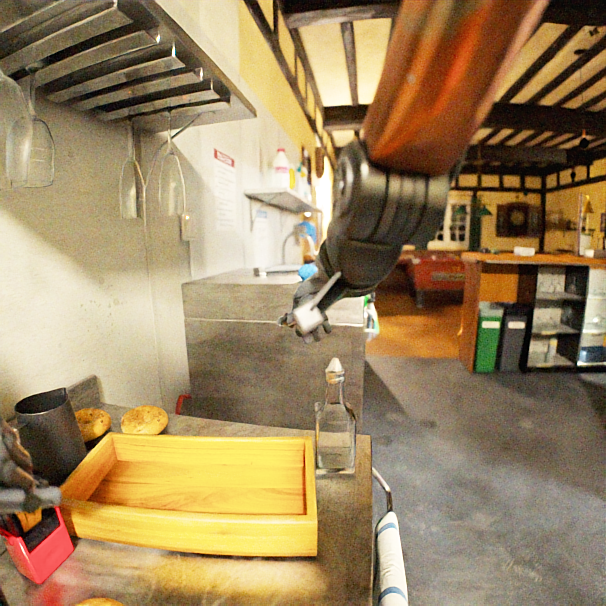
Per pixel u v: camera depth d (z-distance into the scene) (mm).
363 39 2718
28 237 493
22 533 253
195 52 459
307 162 3185
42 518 280
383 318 5138
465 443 1919
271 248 1998
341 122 4385
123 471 427
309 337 422
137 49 389
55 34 317
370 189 199
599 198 5316
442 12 120
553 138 4924
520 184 7586
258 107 1674
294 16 2093
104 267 682
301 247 2982
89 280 640
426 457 1822
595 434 1799
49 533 271
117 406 636
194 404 998
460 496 1491
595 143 4907
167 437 445
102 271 677
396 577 345
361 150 201
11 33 320
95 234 651
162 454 447
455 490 1536
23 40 325
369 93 3927
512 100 3759
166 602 257
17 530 237
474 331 2875
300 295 364
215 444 443
